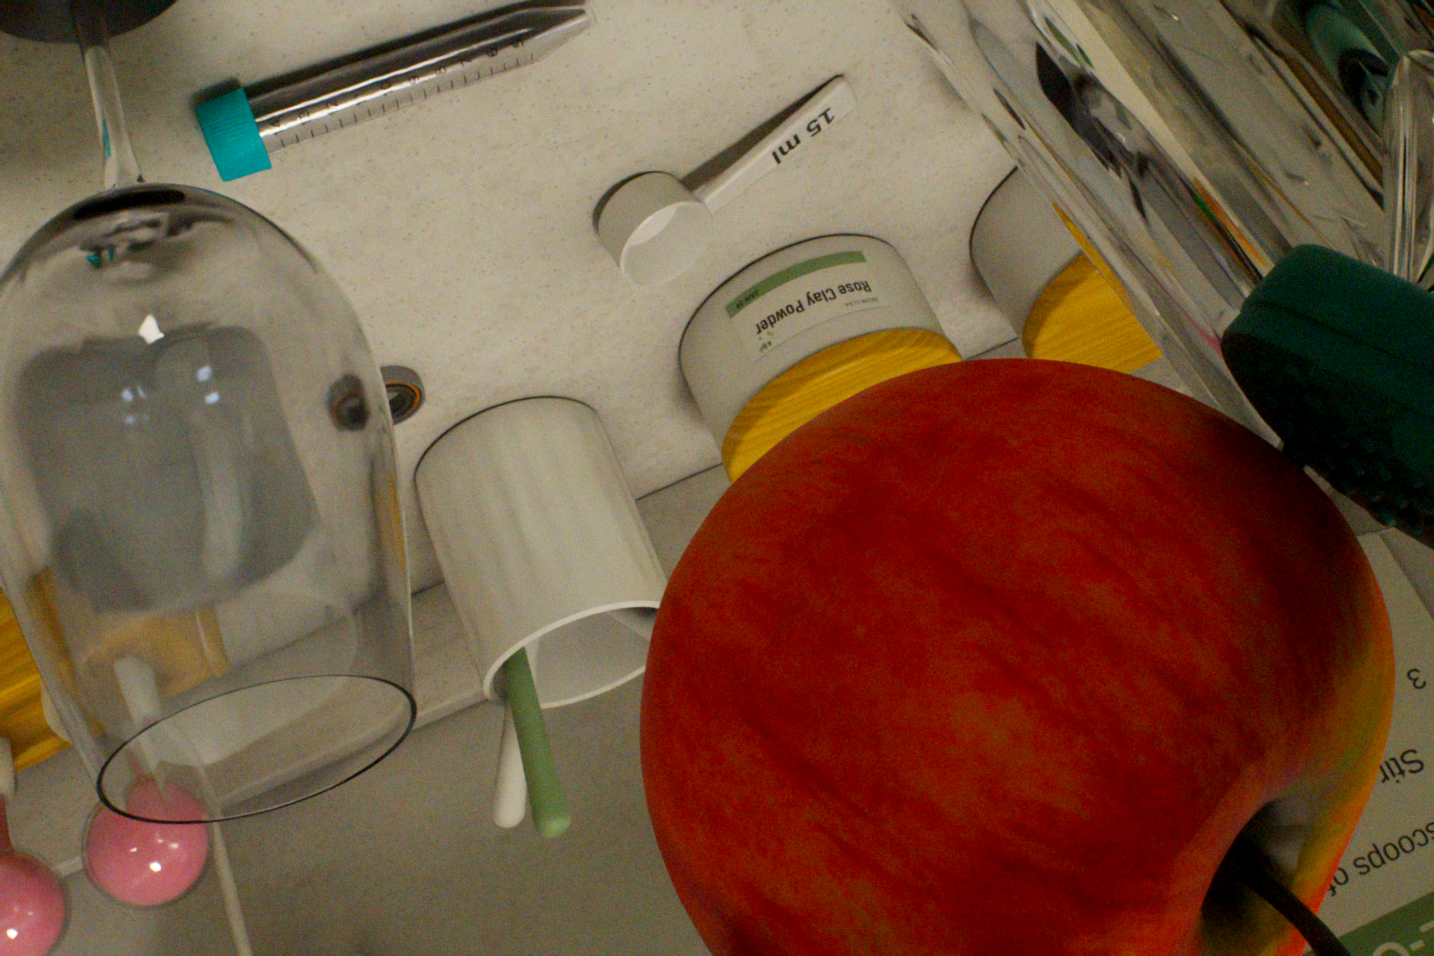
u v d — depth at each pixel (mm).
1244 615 117
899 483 129
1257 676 116
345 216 490
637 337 613
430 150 479
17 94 399
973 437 130
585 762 693
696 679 133
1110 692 114
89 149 425
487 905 671
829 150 556
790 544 132
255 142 417
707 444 710
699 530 147
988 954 116
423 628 715
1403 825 620
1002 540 121
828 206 586
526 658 588
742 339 590
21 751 614
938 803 115
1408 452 110
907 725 117
